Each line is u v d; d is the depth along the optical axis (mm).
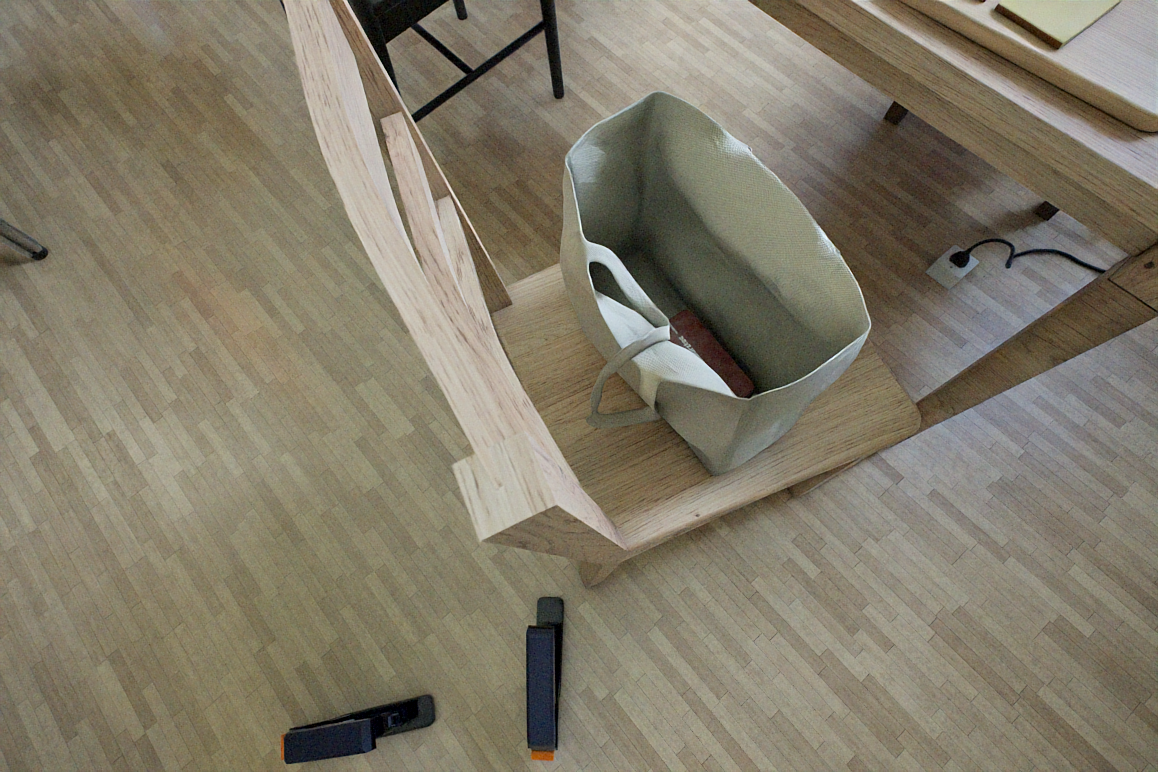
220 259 1432
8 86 1658
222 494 1234
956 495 1148
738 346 730
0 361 1370
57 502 1250
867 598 1095
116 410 1313
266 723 1085
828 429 744
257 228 1457
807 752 1020
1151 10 549
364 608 1141
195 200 1495
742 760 1022
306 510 1212
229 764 1067
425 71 1598
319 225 1450
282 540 1194
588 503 416
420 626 1123
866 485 1163
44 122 1607
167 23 1709
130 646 1145
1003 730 1017
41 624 1169
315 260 1416
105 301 1409
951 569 1104
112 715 1106
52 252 1465
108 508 1239
